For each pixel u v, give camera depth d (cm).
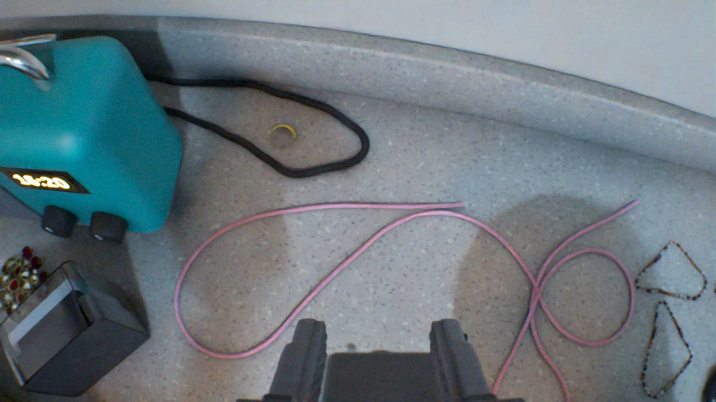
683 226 36.0
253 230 36.3
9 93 23.0
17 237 35.9
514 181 37.7
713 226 35.9
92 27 37.4
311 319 18.5
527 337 33.0
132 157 27.8
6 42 23.9
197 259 35.4
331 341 33.1
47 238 35.9
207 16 37.3
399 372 10.4
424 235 36.1
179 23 36.8
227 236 36.1
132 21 37.3
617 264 34.9
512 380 31.8
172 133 33.6
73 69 23.4
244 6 35.6
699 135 33.5
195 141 39.3
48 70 22.5
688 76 30.6
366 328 33.5
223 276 34.9
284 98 40.6
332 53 36.1
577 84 34.1
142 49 39.5
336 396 9.5
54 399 30.5
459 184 37.6
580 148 38.9
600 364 31.9
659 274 34.5
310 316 33.8
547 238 35.9
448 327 17.7
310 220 36.6
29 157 22.7
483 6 31.0
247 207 37.0
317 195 37.4
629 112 33.9
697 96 32.2
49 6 37.6
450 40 35.0
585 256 35.2
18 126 22.2
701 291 33.7
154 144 30.7
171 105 40.8
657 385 30.9
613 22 28.7
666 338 32.4
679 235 35.7
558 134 39.4
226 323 33.5
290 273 35.0
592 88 34.0
